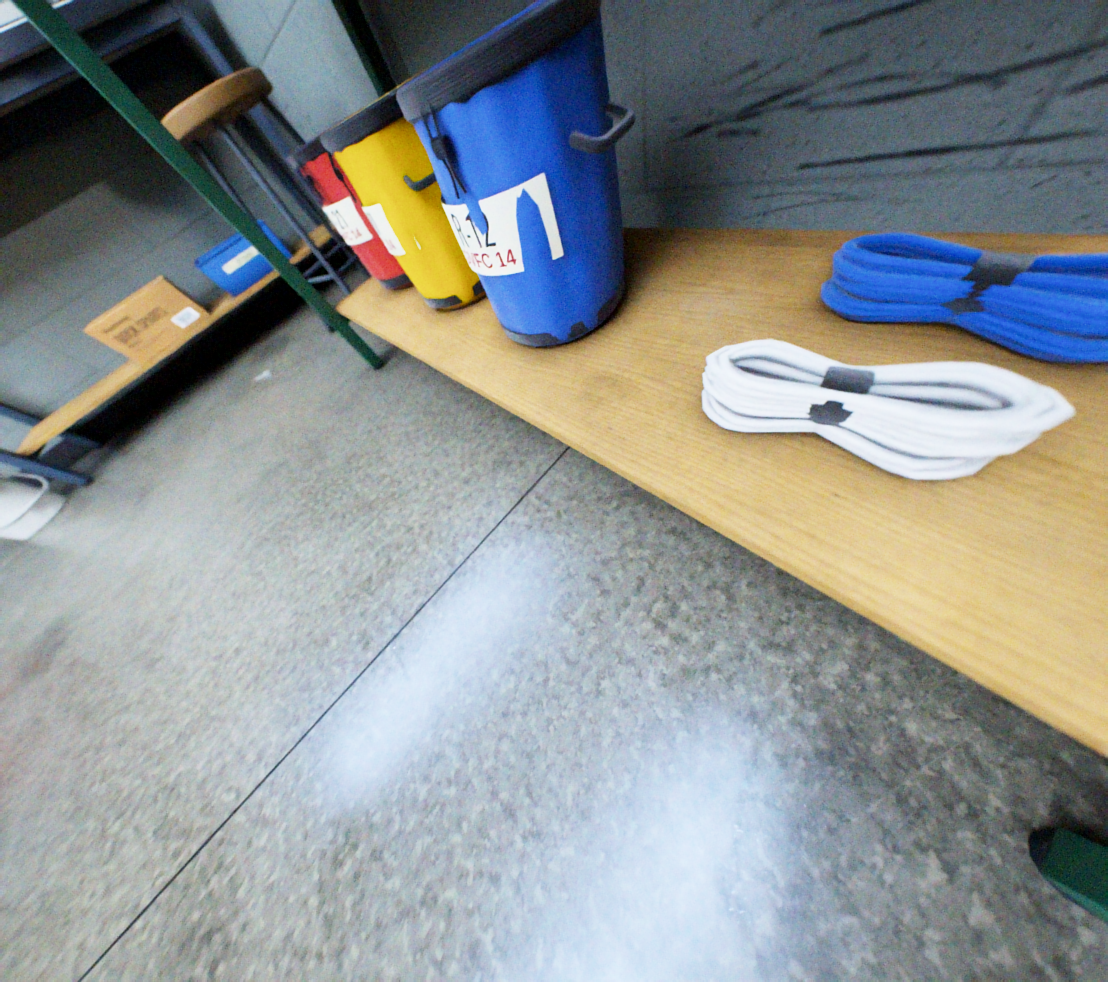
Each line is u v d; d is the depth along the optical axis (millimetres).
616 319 437
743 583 394
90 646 763
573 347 436
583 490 539
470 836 354
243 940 372
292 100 1147
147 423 1537
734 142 439
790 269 377
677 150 489
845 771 292
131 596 816
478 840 350
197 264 1315
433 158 305
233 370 1528
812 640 346
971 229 360
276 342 1536
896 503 223
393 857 366
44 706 704
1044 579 181
